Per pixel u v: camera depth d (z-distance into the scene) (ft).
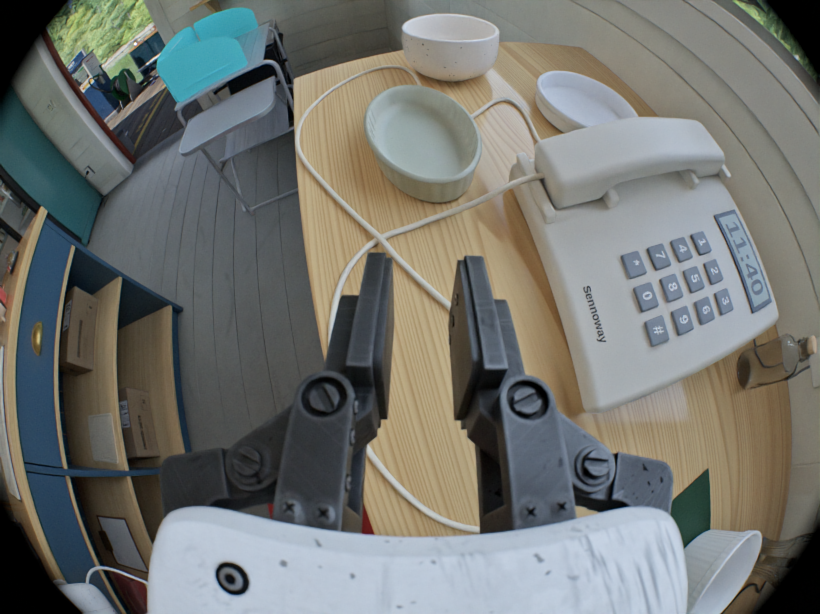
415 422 0.604
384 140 0.837
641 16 0.648
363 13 4.626
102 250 4.746
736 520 0.368
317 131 0.914
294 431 0.170
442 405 0.613
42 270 1.266
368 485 0.562
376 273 0.263
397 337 0.666
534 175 0.623
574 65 1.052
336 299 0.689
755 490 0.385
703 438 0.512
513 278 0.696
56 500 0.662
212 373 3.640
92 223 5.022
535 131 0.845
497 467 0.223
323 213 0.788
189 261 4.297
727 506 0.406
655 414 0.560
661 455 0.521
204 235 4.447
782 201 0.437
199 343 3.798
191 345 3.795
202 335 3.837
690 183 0.530
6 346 0.655
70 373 2.060
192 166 5.183
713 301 0.470
